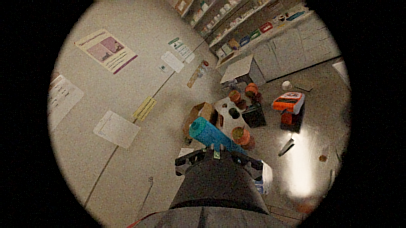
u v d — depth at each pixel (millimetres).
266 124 476
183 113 1096
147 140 776
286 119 390
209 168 71
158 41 1065
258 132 485
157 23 1106
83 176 414
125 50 779
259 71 1213
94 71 584
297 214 507
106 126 593
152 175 726
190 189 52
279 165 325
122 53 757
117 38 735
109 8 683
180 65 1227
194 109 1041
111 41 694
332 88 292
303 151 286
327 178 183
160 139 855
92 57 577
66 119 419
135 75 816
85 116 508
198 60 1520
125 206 520
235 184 51
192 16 1503
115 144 609
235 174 63
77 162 414
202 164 81
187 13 1418
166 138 896
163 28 1161
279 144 373
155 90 927
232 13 1288
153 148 793
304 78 431
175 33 1301
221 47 1732
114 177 543
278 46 1108
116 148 606
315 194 184
